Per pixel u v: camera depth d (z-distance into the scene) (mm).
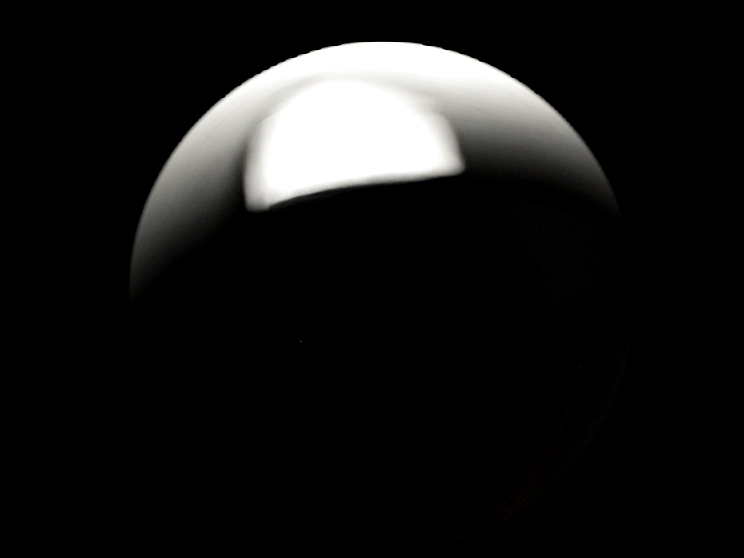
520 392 1251
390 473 1385
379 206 2202
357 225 2120
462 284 1799
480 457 828
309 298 2042
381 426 2111
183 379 538
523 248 1074
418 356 2044
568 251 684
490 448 868
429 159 59
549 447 266
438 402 2125
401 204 2016
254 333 1710
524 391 1234
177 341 668
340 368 2063
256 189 152
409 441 1818
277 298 1804
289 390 2162
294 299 1932
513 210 1002
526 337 937
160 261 66
